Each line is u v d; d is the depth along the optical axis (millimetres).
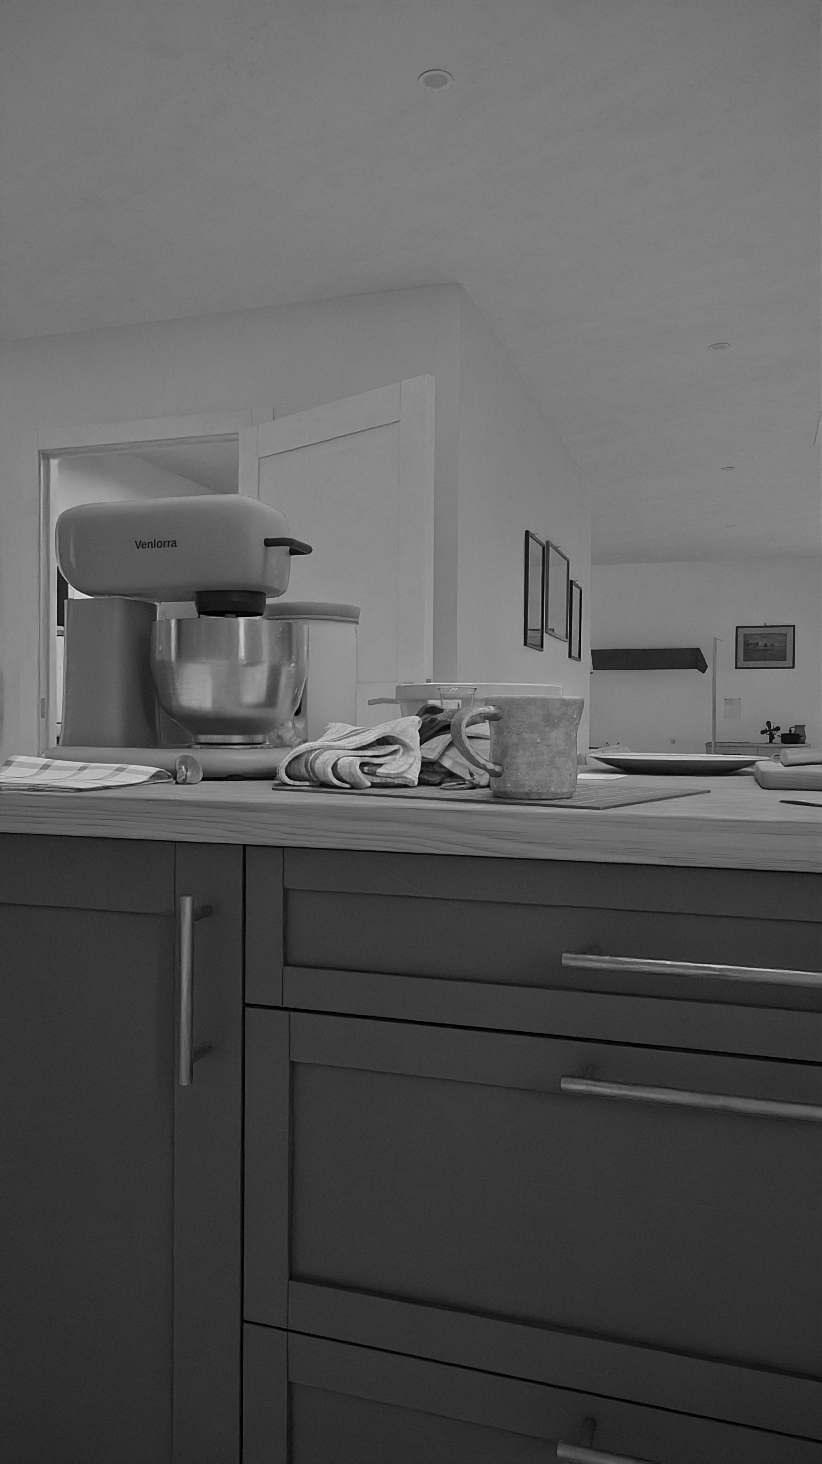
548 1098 866
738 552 9162
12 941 1033
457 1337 884
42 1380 1027
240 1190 948
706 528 8043
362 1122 918
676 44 2305
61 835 1005
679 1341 834
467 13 2210
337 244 3288
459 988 881
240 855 944
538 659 4988
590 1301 856
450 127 2635
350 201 3015
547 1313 868
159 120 2614
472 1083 886
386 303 3646
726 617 9609
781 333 4009
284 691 1262
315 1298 925
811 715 9388
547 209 3053
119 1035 995
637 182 2896
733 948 818
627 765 1445
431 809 866
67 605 1329
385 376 3650
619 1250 849
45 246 3318
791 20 2224
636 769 1455
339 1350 919
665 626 9782
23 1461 1036
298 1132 937
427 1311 893
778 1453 804
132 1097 992
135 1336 993
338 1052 916
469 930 885
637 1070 835
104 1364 1005
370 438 3307
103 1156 1002
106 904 989
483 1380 878
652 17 2218
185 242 3282
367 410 3304
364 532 3328
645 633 9840
